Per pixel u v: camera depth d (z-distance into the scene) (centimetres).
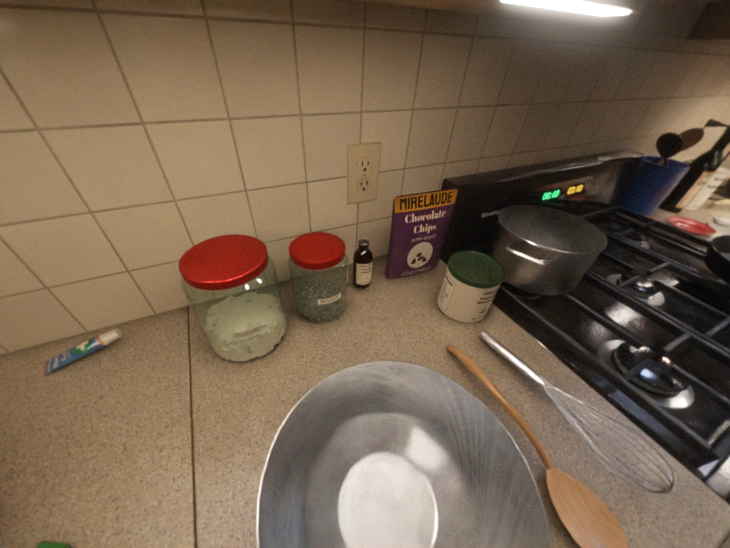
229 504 32.0
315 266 44.7
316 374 45.1
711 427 42.3
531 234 69.5
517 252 51.8
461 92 53.7
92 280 45.2
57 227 39.1
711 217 95.5
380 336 51.4
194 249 41.0
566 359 49.4
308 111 44.2
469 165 65.9
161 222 44.5
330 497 31.9
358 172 53.8
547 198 74.8
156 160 39.5
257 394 42.2
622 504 33.1
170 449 36.1
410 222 55.2
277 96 41.2
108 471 34.0
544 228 67.3
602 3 24.2
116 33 31.0
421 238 58.2
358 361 47.2
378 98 47.7
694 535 31.1
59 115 32.8
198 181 43.3
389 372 35.2
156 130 37.5
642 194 91.6
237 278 36.4
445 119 55.7
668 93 83.4
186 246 48.5
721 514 32.6
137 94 34.7
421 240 58.6
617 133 84.2
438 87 51.1
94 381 42.9
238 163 44.3
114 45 31.5
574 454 37.2
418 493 33.2
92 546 28.9
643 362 45.6
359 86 45.2
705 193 95.7
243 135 42.3
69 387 42.0
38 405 39.8
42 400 40.4
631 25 61.9
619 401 45.1
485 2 34.1
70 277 43.5
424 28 44.2
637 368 44.7
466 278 48.6
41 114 32.2
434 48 46.7
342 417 35.2
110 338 46.8
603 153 84.5
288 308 56.1
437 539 29.9
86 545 29.0
